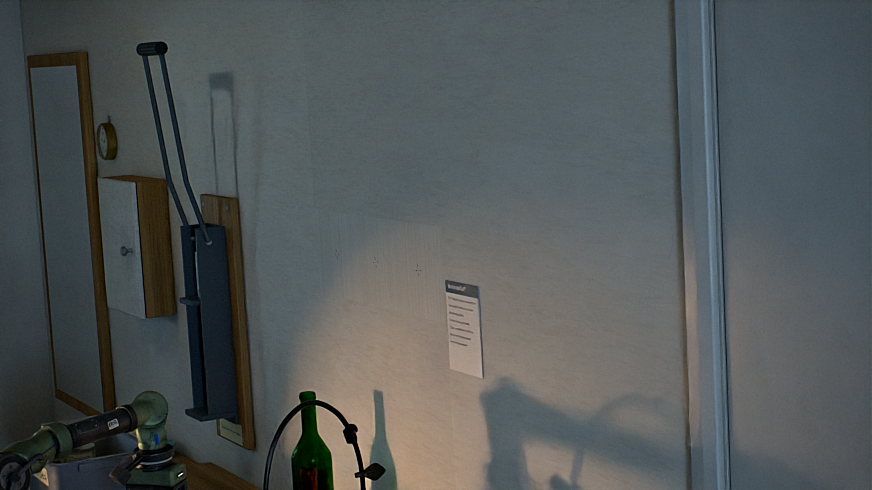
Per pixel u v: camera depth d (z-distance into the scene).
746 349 2.027
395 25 2.748
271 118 3.251
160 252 3.836
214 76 3.498
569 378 2.387
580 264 2.330
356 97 2.906
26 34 4.772
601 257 2.281
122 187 3.845
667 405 2.181
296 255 3.214
